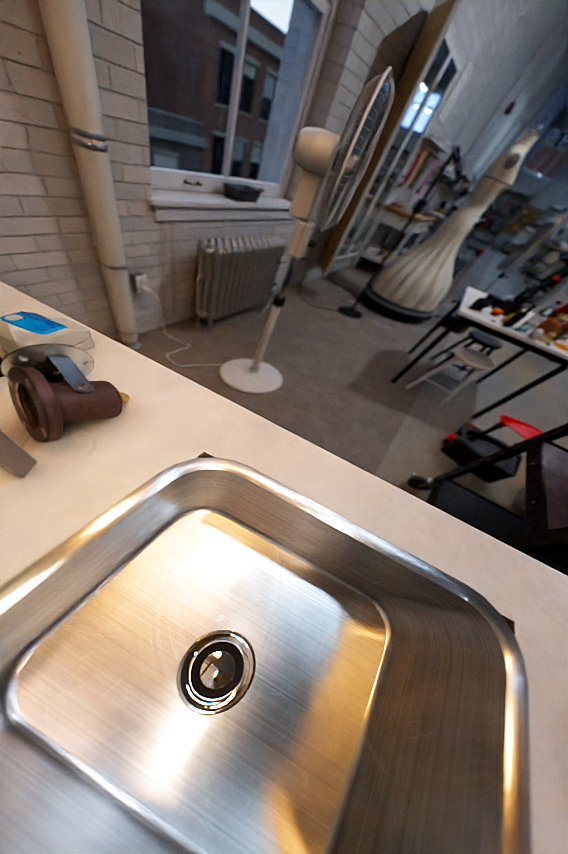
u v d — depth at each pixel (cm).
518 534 75.3
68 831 21.4
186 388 41.7
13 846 18.8
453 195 216.0
